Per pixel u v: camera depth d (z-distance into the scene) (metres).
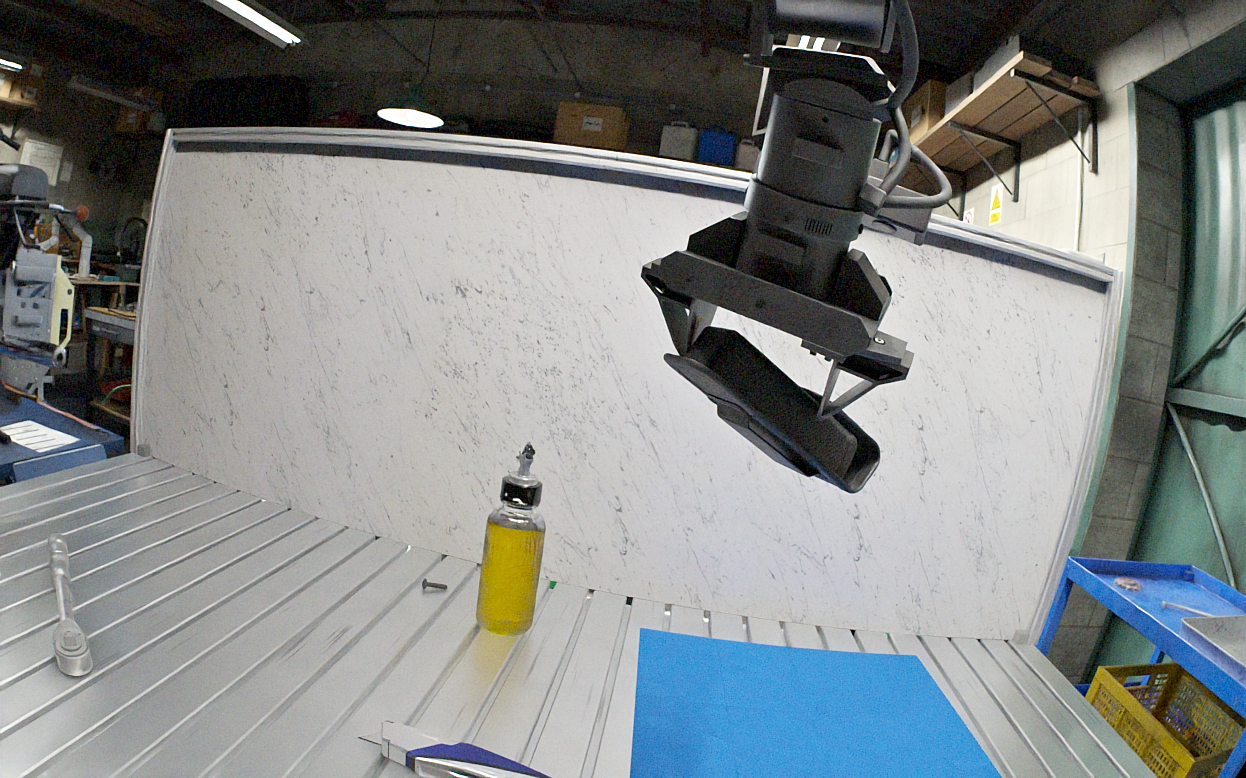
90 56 4.602
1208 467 1.383
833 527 0.805
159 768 0.317
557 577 0.851
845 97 0.274
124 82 5.524
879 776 0.478
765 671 0.677
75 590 0.481
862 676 0.676
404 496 0.869
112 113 5.495
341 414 0.872
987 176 3.027
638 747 0.510
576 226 0.818
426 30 5.424
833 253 0.319
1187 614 0.847
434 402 0.854
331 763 0.401
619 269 0.815
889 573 0.800
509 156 0.815
